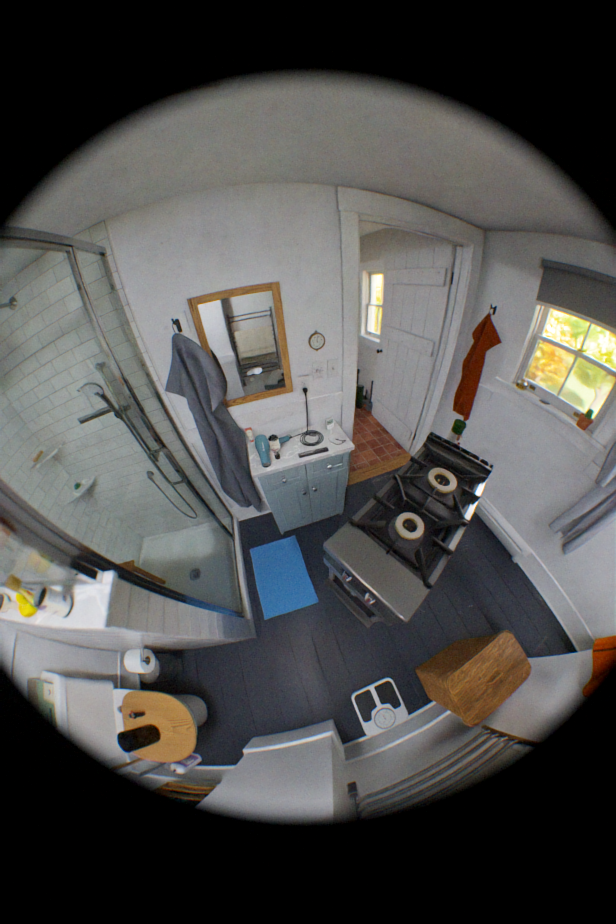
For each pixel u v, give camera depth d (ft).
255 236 2.055
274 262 2.359
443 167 0.995
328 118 0.579
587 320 1.443
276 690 2.639
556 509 2.787
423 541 2.407
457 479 3.083
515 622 2.726
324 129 0.715
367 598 2.083
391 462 7.015
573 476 2.393
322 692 2.584
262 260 2.297
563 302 1.746
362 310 8.032
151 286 2.016
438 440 3.496
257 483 5.135
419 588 1.851
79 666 1.483
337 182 1.682
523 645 2.282
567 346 2.092
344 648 3.211
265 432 4.233
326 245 2.361
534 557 3.259
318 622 3.666
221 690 2.574
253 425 3.961
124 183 0.786
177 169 0.924
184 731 1.293
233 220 1.833
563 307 1.785
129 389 2.091
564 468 2.576
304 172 1.432
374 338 8.150
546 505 3.026
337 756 1.316
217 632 2.208
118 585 1.113
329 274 2.666
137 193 1.033
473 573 3.876
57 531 0.818
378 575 2.037
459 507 2.415
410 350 5.672
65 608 0.757
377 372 7.889
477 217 1.963
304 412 4.150
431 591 3.810
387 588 1.913
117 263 1.620
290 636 3.472
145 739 0.909
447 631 3.081
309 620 3.711
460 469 3.038
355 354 3.653
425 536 2.454
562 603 2.319
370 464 7.053
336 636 3.412
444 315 4.068
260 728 2.039
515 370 3.236
